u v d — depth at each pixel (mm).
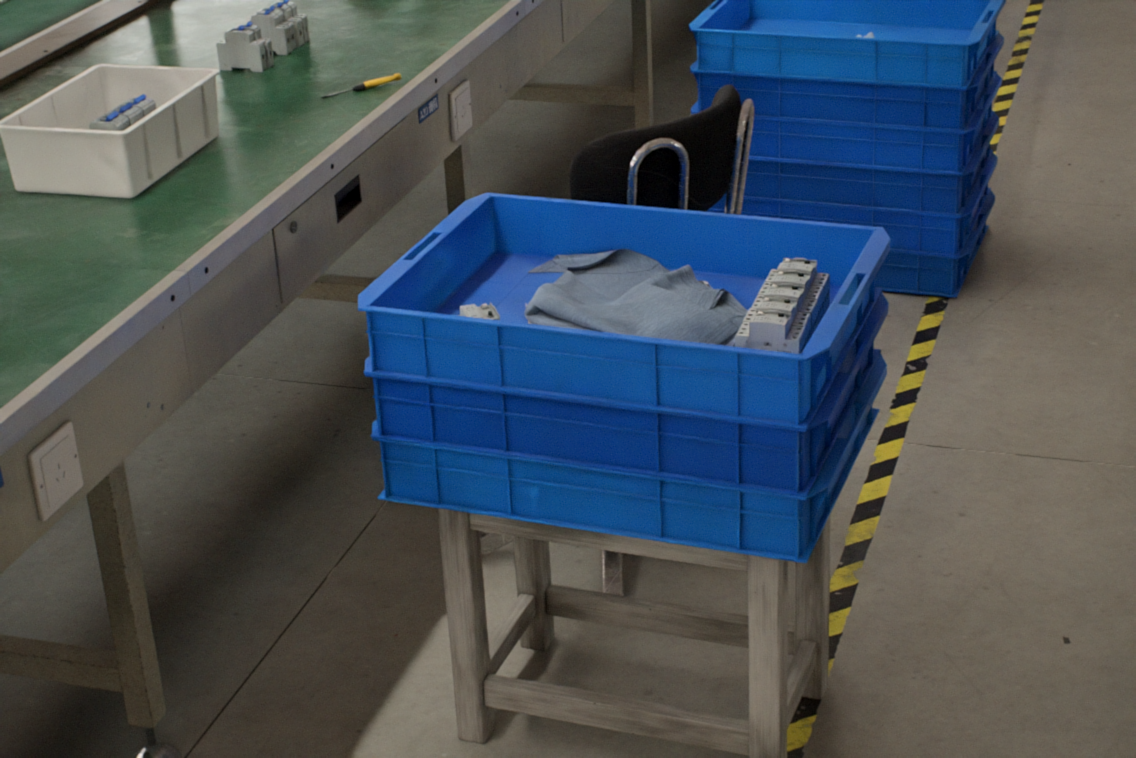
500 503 2406
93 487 2224
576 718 2606
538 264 2672
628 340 2226
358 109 2921
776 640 2421
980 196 4023
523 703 2629
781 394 2194
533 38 3610
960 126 3826
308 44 3267
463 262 2619
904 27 4181
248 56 3124
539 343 2281
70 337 2190
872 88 3855
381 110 2906
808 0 4237
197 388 2447
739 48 3917
